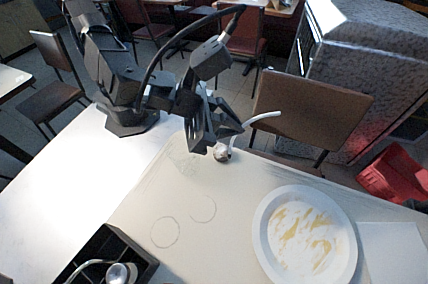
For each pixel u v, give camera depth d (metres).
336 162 1.213
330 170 1.239
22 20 2.536
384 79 0.675
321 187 0.399
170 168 0.435
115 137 0.552
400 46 0.572
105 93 0.483
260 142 1.410
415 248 0.300
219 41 0.191
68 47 2.789
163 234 0.338
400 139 1.361
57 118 1.614
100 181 0.453
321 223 0.346
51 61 1.089
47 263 0.322
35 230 0.363
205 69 0.195
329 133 0.605
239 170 0.431
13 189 0.428
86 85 1.973
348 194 0.385
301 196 0.377
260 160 0.449
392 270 0.280
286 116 0.632
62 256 0.334
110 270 0.232
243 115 1.608
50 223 0.377
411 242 0.308
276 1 1.322
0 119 1.626
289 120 0.637
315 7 0.852
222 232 0.341
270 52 2.350
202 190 0.399
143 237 0.333
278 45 2.186
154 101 0.232
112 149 0.522
